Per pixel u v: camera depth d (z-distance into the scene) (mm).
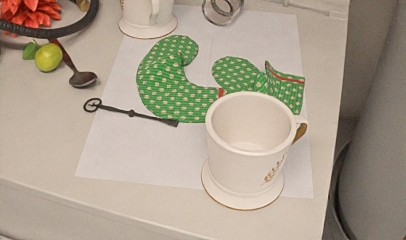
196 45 781
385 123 853
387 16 1122
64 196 567
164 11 777
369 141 926
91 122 657
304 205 569
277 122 564
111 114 669
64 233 645
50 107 676
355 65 1253
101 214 566
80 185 580
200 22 839
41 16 804
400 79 783
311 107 692
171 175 596
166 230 547
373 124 905
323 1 912
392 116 824
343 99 1344
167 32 806
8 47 778
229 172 525
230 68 740
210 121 524
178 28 823
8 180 583
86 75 724
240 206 559
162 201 568
